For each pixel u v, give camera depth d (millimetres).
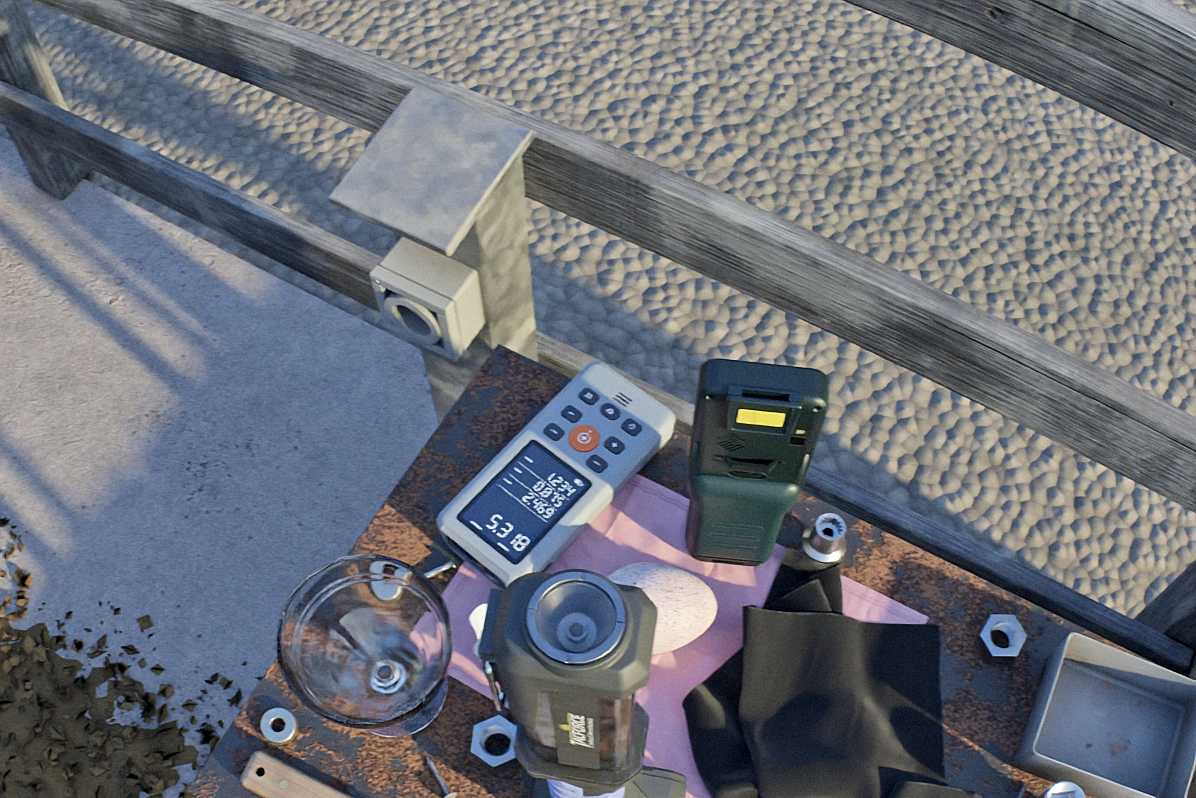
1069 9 628
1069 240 1837
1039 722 681
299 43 1078
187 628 1472
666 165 1896
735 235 980
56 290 1756
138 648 1454
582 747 498
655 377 1689
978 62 2054
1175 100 633
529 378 854
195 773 1371
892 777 687
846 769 677
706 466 681
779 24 2086
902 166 1908
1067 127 1975
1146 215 1874
